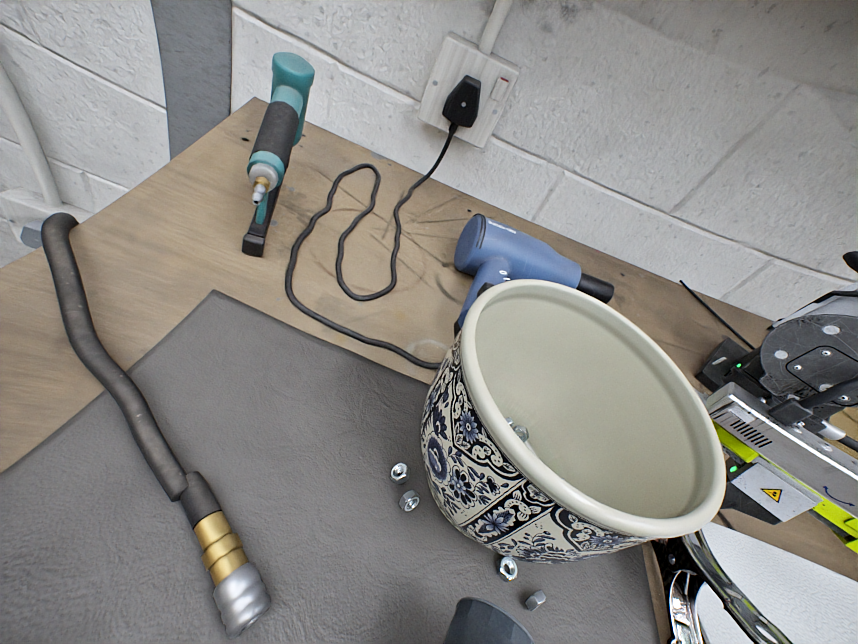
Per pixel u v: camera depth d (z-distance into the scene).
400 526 0.378
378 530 0.370
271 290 0.494
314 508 0.363
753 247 0.810
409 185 0.748
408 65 0.692
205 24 0.701
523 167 0.768
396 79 0.707
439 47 0.671
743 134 0.696
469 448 0.293
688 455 0.340
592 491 0.407
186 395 0.385
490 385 0.459
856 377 0.325
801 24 0.623
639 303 0.765
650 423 0.382
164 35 0.723
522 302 0.390
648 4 0.613
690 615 0.412
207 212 0.537
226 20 0.692
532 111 0.709
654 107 0.684
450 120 0.667
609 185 0.769
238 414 0.390
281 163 0.474
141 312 0.423
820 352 0.340
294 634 0.311
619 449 0.403
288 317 0.478
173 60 0.743
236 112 0.697
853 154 0.707
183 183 0.554
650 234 0.818
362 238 0.611
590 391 0.430
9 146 0.909
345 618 0.325
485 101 0.668
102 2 0.721
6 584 0.294
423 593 0.353
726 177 0.737
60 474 0.327
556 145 0.737
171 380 0.389
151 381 0.383
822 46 0.635
